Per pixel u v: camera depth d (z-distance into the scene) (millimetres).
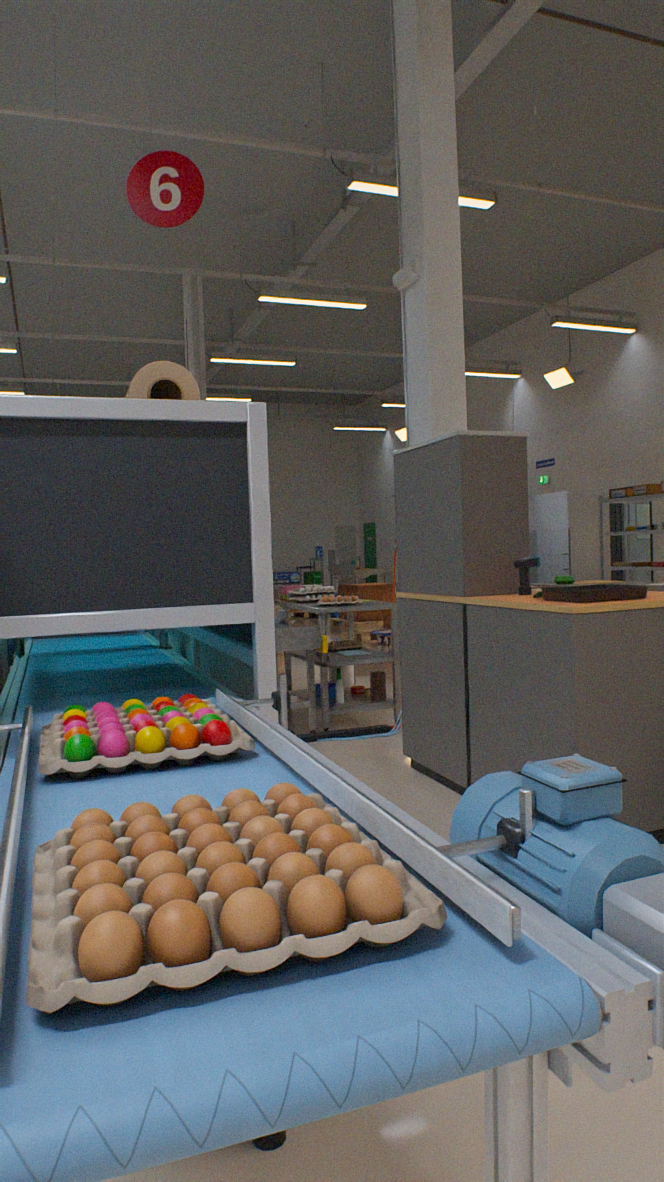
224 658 1990
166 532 1537
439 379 4587
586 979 516
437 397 4585
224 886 567
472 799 758
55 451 1460
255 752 1152
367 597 11648
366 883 556
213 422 1565
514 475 3577
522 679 3091
